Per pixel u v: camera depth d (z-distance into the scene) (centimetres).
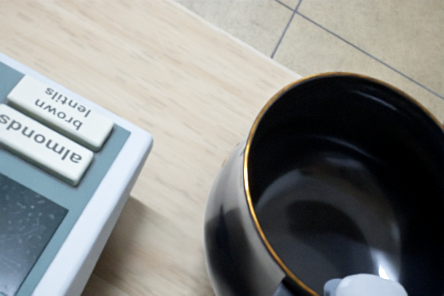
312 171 37.8
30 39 39.0
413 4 172.4
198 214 36.9
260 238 29.5
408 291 35.9
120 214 36.1
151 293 34.8
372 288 14.1
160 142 38.1
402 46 166.7
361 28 166.5
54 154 31.3
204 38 41.2
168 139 38.2
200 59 40.6
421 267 36.1
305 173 37.8
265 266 30.1
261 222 36.6
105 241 32.3
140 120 38.4
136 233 35.8
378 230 37.5
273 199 37.2
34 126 31.9
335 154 37.7
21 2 39.9
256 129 31.4
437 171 33.9
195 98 39.6
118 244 35.4
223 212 32.4
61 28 39.7
